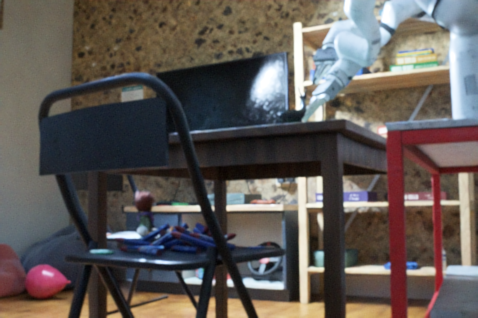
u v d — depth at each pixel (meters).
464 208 2.653
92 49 4.452
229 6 3.846
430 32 3.167
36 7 4.240
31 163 4.142
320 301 3.081
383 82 3.050
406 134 1.039
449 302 1.221
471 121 0.989
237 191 3.723
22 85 4.094
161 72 3.909
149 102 0.929
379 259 3.237
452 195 3.060
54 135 1.075
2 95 3.924
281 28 3.631
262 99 3.511
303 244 3.046
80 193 4.409
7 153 3.945
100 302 1.498
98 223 1.509
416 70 2.808
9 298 3.242
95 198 1.516
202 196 0.952
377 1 3.338
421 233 3.129
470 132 0.990
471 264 2.651
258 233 3.561
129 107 0.949
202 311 0.963
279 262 3.151
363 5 1.529
